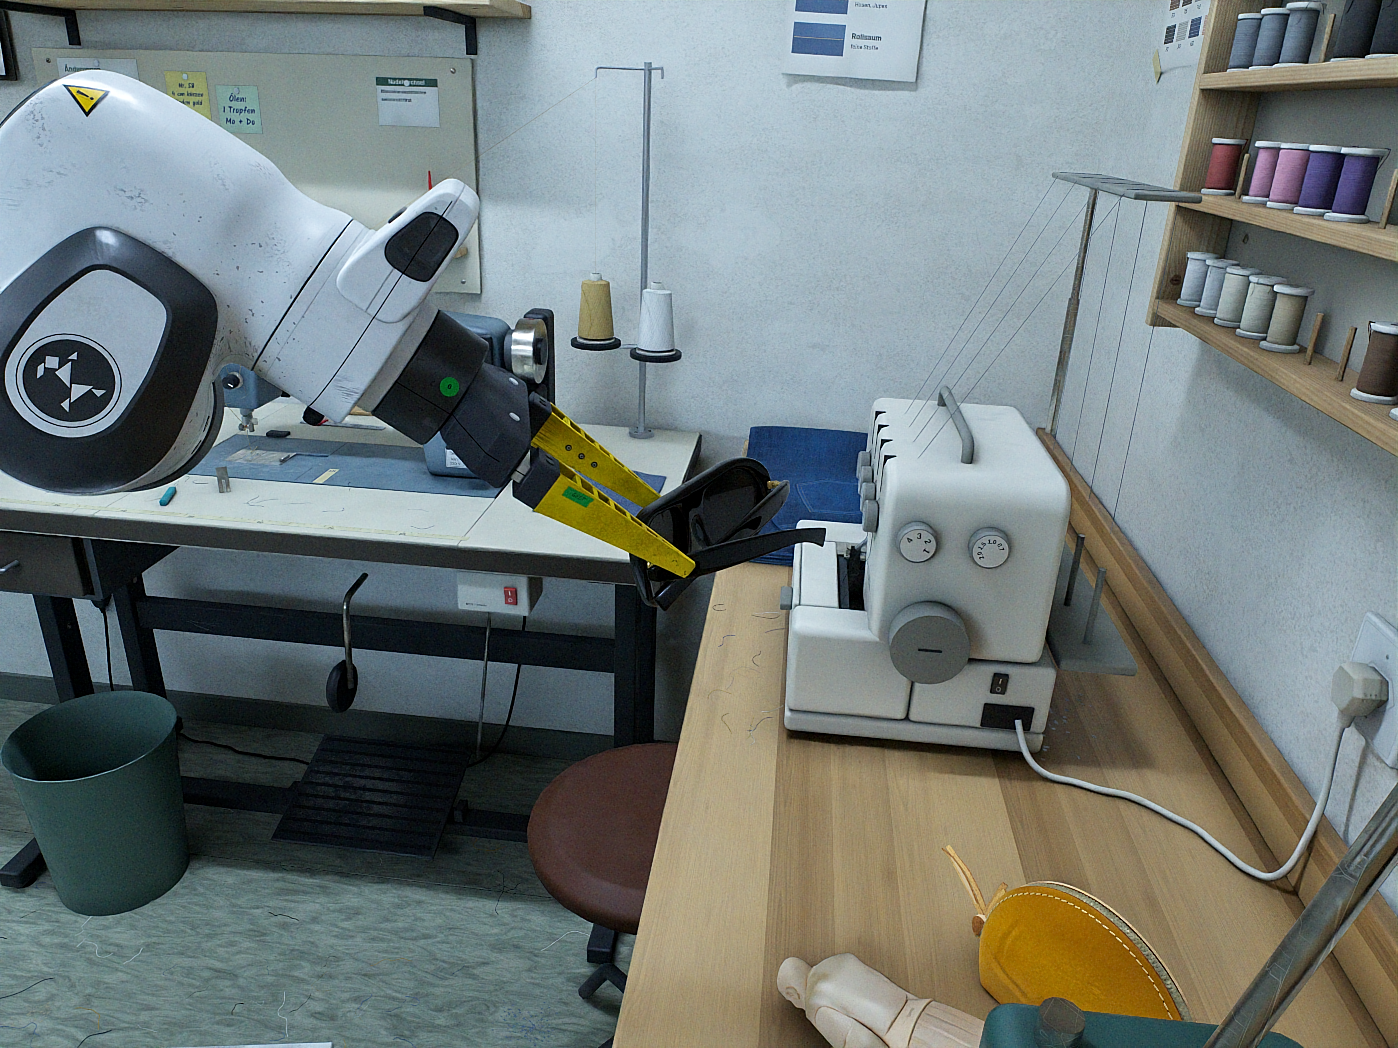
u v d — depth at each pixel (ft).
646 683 6.076
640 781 4.173
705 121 5.212
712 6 4.997
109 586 4.654
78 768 5.701
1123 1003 1.881
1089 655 2.880
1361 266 2.496
